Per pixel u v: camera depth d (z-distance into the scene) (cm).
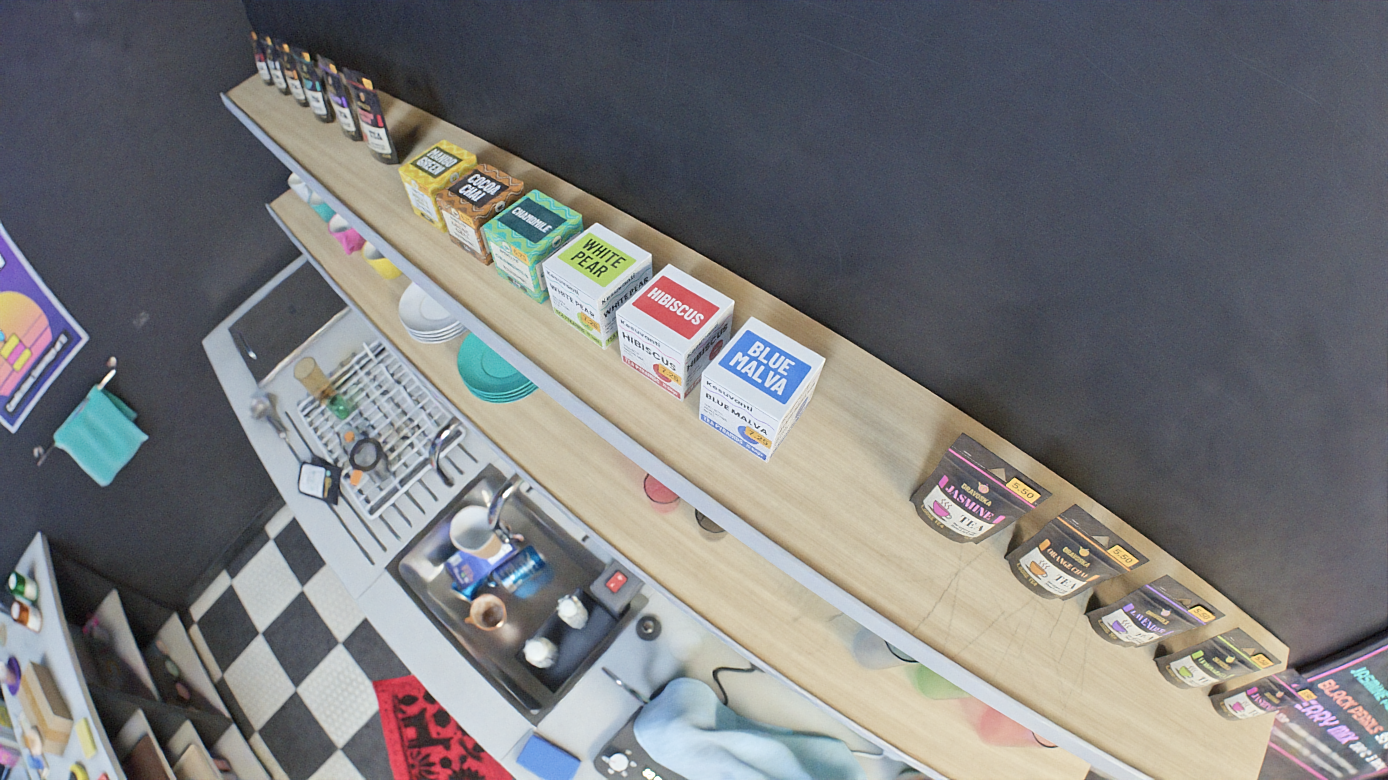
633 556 66.9
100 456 109.1
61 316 88.2
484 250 50.2
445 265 51.9
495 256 48.7
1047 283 31.3
